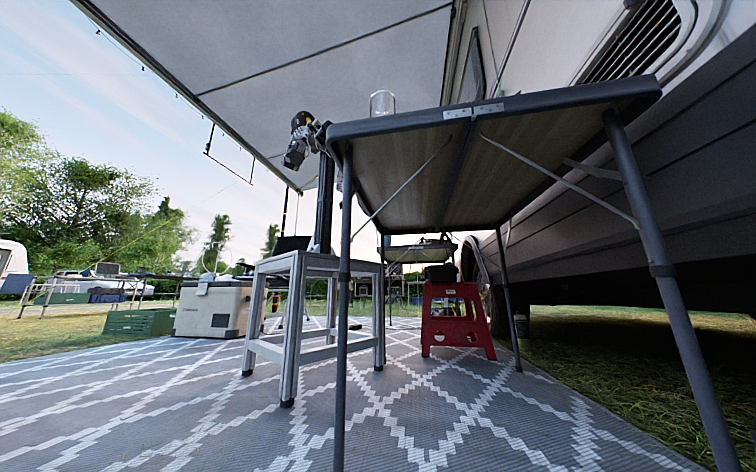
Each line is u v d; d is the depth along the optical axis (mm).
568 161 538
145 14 1437
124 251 17136
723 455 272
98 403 642
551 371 876
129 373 880
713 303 792
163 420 553
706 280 1280
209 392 712
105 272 3795
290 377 627
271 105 2189
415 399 657
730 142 307
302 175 3391
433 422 540
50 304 2979
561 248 671
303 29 1643
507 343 1372
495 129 466
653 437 489
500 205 867
